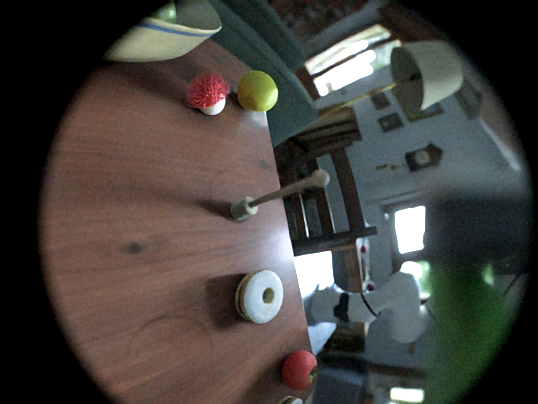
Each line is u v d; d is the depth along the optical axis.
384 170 1.263
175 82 0.099
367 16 0.808
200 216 0.120
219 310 0.114
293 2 1.224
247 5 0.154
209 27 0.073
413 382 0.935
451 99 0.667
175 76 0.098
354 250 0.979
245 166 0.179
